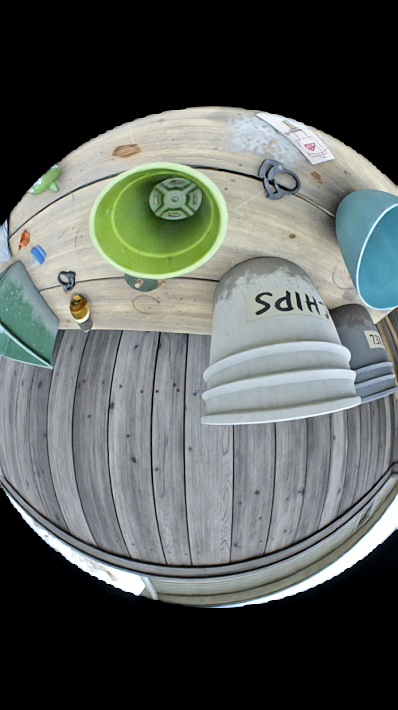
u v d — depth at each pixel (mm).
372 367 226
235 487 379
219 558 233
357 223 65
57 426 325
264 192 123
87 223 129
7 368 291
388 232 75
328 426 502
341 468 437
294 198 121
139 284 214
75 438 334
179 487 355
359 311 284
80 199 82
